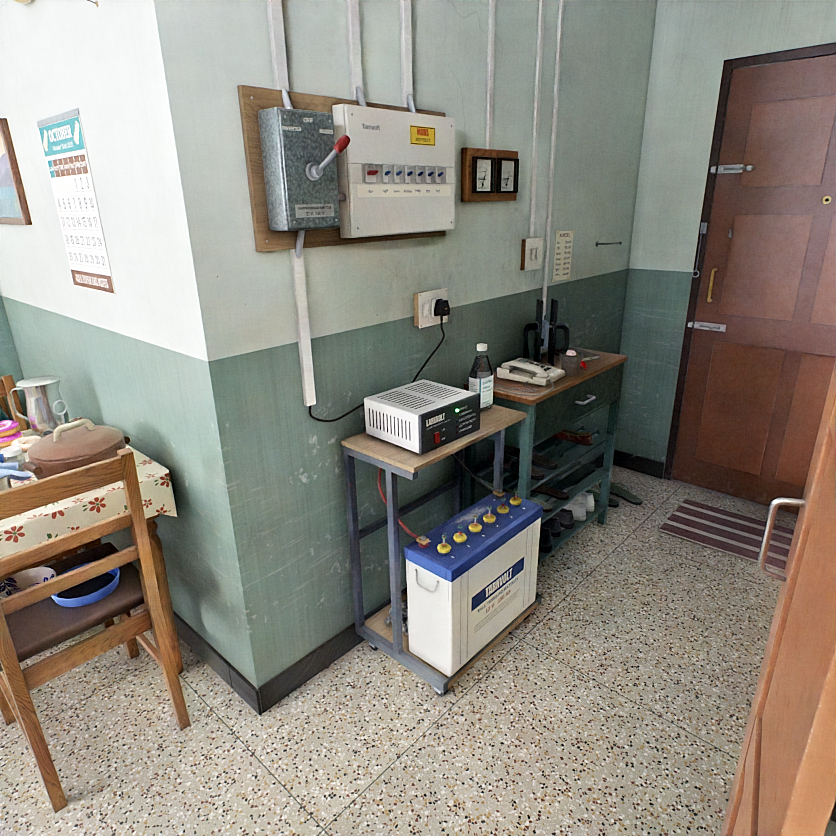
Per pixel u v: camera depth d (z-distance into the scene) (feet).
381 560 6.952
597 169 8.621
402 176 5.495
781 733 2.369
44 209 6.350
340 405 5.895
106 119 4.767
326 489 6.017
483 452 8.074
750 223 8.763
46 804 5.156
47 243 6.587
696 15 8.516
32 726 4.841
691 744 5.587
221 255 4.595
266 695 5.998
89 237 5.669
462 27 5.954
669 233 9.587
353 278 5.643
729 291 9.209
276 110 4.331
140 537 5.126
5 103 6.275
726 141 8.696
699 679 6.333
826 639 1.710
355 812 5.032
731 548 8.622
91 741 5.755
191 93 4.152
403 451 5.648
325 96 4.894
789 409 9.099
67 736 5.815
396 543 5.838
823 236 8.215
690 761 5.420
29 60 5.514
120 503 5.433
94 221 5.479
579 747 5.581
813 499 2.598
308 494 5.849
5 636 4.540
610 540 8.927
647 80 9.139
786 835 1.833
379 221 5.404
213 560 5.797
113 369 6.248
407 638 6.578
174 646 6.415
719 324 9.447
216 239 4.535
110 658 6.809
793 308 8.685
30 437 6.460
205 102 4.238
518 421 6.605
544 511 7.887
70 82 5.038
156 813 5.060
